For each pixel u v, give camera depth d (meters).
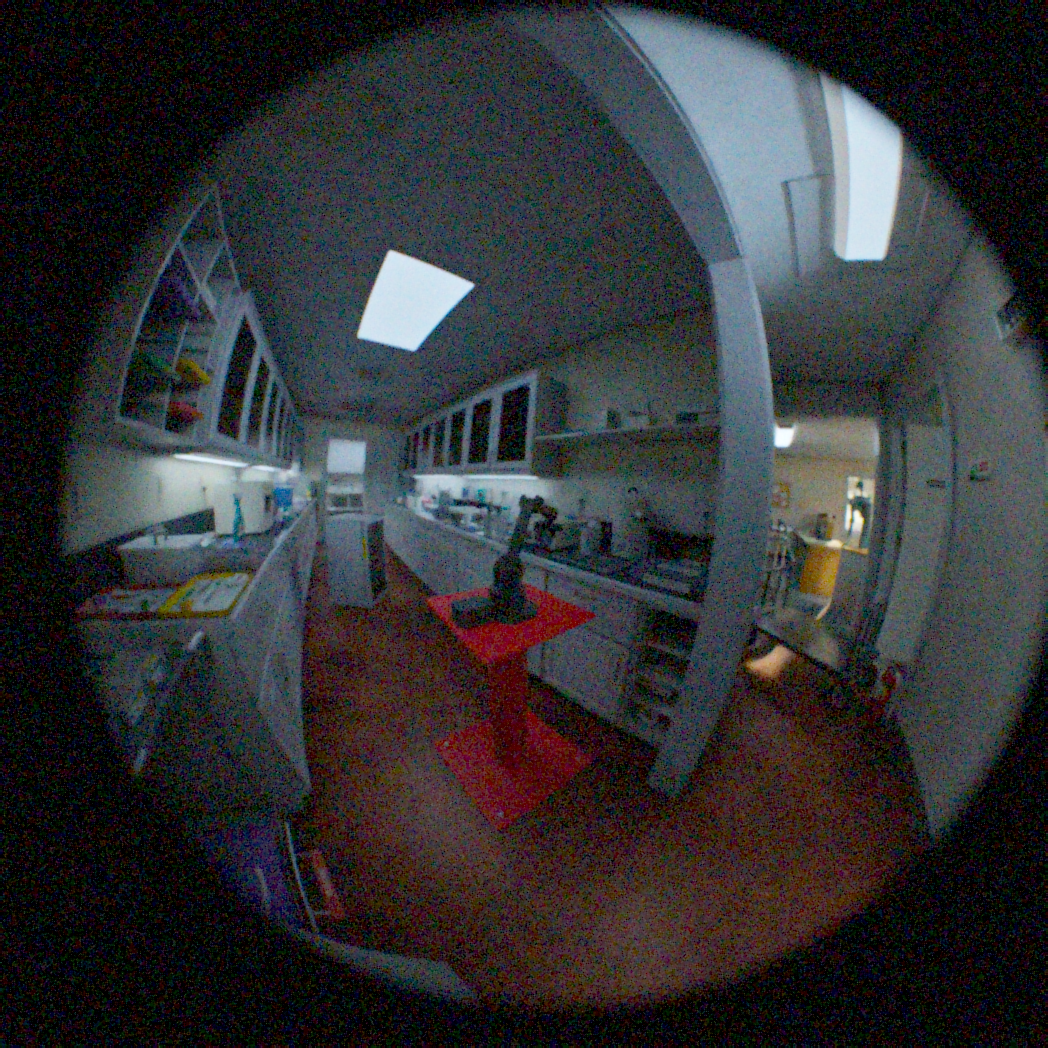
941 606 0.482
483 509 2.511
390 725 0.942
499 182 0.578
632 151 0.418
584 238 0.900
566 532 1.587
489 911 0.229
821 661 1.055
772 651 1.687
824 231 0.438
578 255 1.021
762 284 0.923
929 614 0.558
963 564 0.376
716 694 0.644
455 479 3.438
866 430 2.256
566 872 0.396
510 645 0.642
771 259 0.736
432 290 1.254
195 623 0.253
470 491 3.037
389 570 3.178
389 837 0.399
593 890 0.325
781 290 0.906
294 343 1.433
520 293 1.359
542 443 1.955
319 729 0.739
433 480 4.025
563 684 1.291
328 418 3.895
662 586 0.990
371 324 1.499
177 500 0.511
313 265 0.753
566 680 1.268
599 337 1.831
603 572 1.184
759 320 0.550
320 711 0.845
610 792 0.743
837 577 2.298
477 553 1.835
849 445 3.070
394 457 5.006
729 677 0.630
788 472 4.941
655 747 0.979
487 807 0.632
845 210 0.275
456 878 0.324
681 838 0.484
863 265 0.464
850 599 1.978
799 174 0.270
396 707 1.075
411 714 1.057
